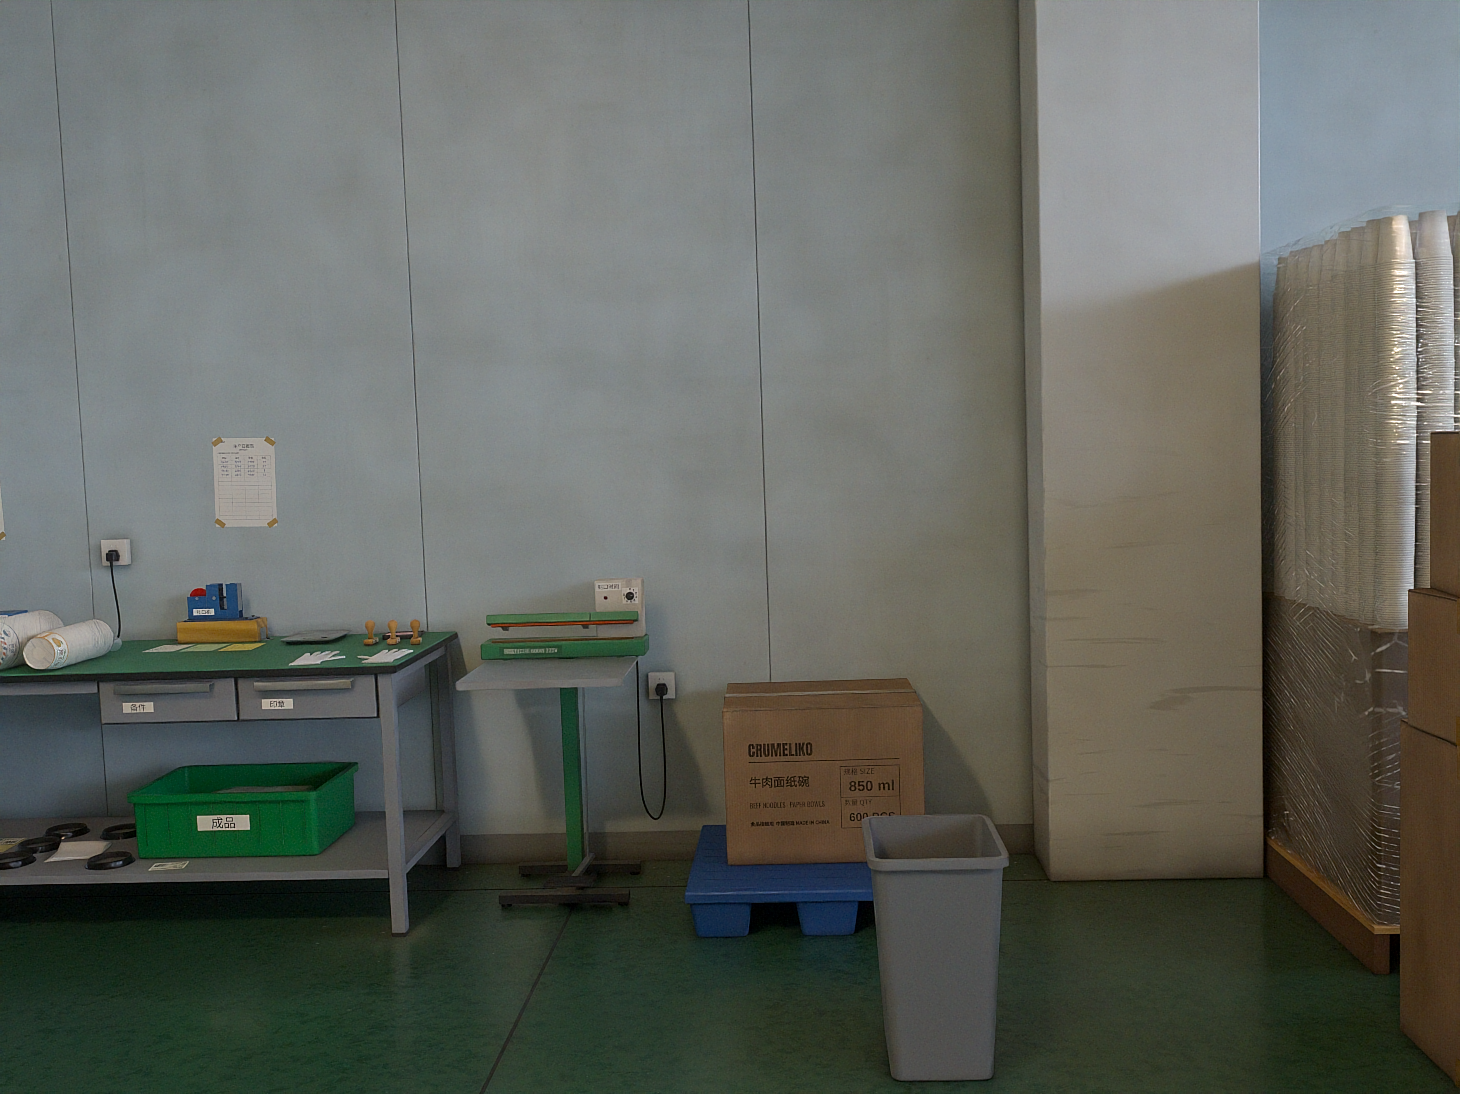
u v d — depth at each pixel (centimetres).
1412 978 307.1
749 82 443.2
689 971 364.7
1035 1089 292.0
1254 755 421.0
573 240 450.0
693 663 458.7
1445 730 286.4
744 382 450.6
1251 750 421.0
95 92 454.5
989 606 452.1
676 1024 331.4
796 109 443.1
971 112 440.3
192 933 408.0
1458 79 431.7
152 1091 305.6
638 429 453.7
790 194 445.2
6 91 456.0
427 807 467.3
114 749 471.5
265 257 455.7
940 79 440.0
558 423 454.9
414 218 452.2
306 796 410.2
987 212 442.4
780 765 406.3
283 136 452.3
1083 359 414.6
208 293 457.7
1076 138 409.7
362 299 455.1
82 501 465.4
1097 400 415.3
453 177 450.5
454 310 453.8
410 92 449.1
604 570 457.9
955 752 456.4
